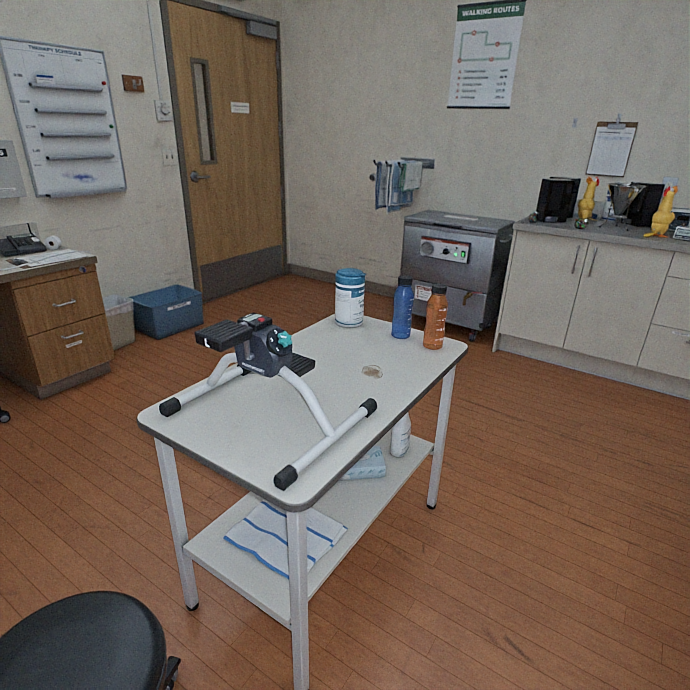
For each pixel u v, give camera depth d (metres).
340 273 1.655
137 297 3.402
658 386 2.830
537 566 1.675
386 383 1.354
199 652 1.371
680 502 1.988
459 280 3.272
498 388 2.820
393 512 1.890
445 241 3.193
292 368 1.194
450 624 1.471
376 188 3.504
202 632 1.425
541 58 3.012
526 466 2.172
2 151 2.481
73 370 2.598
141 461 2.128
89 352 2.649
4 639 0.904
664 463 2.221
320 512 1.463
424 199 3.780
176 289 3.648
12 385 2.692
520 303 3.056
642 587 1.610
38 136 2.654
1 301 2.374
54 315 2.436
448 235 3.202
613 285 2.717
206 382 1.273
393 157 3.802
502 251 3.226
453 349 1.575
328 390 1.309
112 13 2.823
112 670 0.854
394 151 3.779
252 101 3.873
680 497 2.015
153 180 3.328
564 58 2.945
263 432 1.123
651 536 1.815
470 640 1.426
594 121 2.972
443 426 1.730
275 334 1.058
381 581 1.602
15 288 2.251
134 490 1.961
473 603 1.538
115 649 0.888
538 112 3.126
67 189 2.854
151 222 3.400
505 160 3.342
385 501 1.532
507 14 3.028
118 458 2.142
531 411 2.599
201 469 2.090
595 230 2.702
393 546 1.737
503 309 3.133
